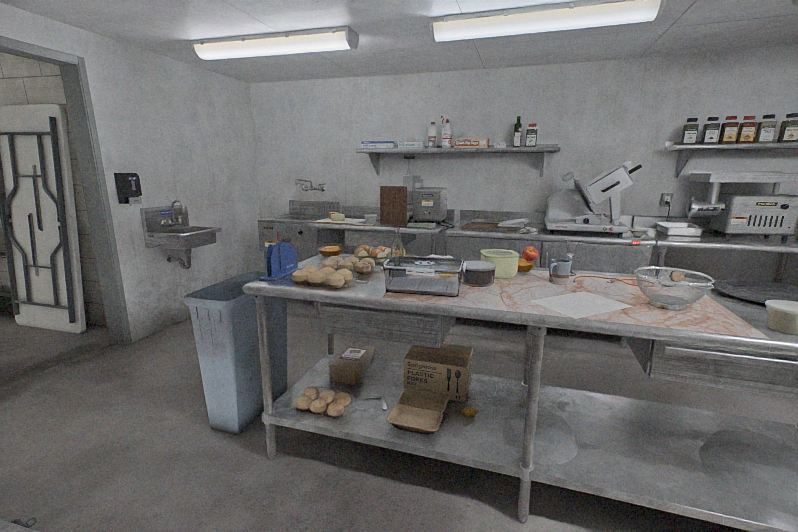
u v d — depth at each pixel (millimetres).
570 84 3488
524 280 1824
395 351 3129
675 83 3277
